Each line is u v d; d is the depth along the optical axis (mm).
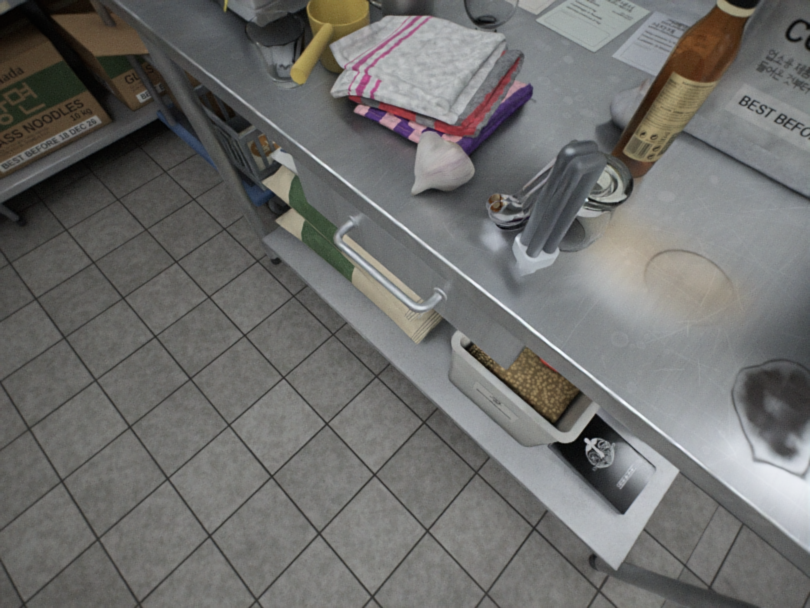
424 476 1093
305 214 1004
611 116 486
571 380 369
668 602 979
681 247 403
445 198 425
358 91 445
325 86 500
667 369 347
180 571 988
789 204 431
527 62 529
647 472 927
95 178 1531
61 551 1002
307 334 1268
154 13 561
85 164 1562
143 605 958
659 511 1066
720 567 1014
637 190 435
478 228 409
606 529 903
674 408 332
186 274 1354
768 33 365
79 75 1576
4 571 980
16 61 1173
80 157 1418
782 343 360
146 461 1097
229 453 1109
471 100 444
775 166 431
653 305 374
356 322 1114
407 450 1122
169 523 1033
